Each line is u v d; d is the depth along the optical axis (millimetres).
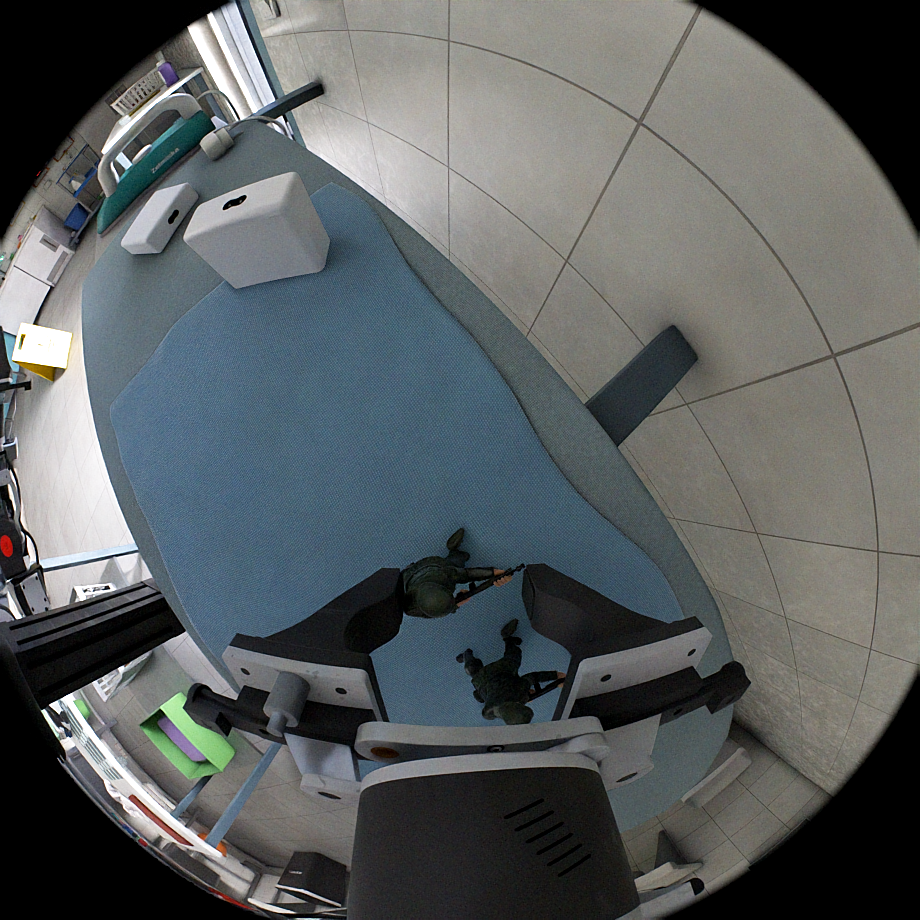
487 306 212
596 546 203
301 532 199
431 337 208
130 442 197
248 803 939
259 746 998
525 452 206
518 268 409
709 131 88
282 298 209
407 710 194
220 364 205
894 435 78
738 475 296
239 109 674
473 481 203
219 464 200
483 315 212
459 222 426
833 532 174
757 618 392
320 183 217
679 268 206
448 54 147
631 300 285
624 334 333
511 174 268
